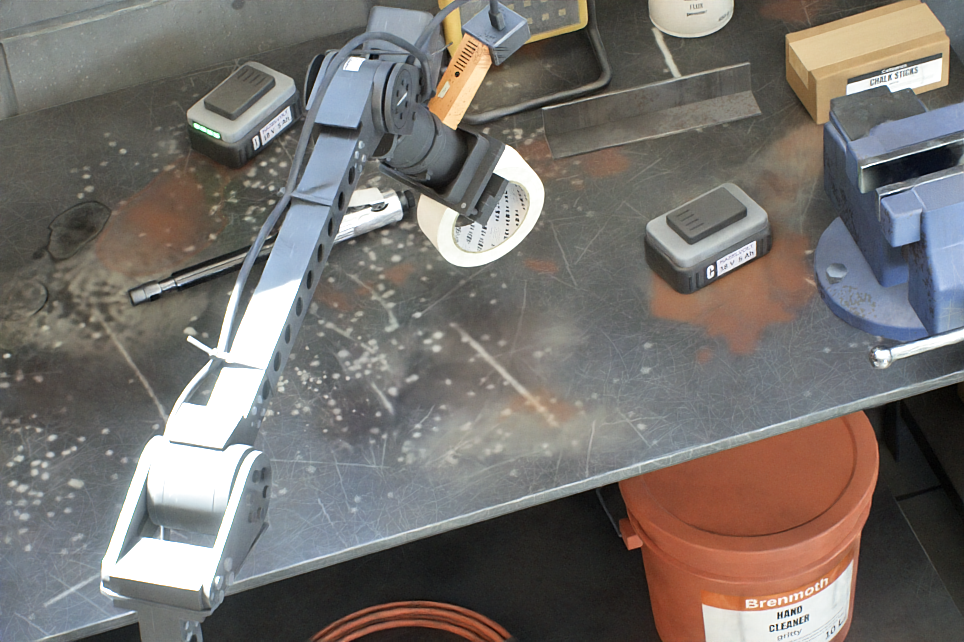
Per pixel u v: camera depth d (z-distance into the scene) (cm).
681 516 314.7
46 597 256.0
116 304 282.5
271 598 346.2
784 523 312.6
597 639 337.2
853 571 326.3
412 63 235.7
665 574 321.7
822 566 315.5
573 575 344.5
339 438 266.8
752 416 264.2
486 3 292.6
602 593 342.1
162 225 290.3
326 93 229.3
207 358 276.0
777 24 304.7
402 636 340.1
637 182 288.7
